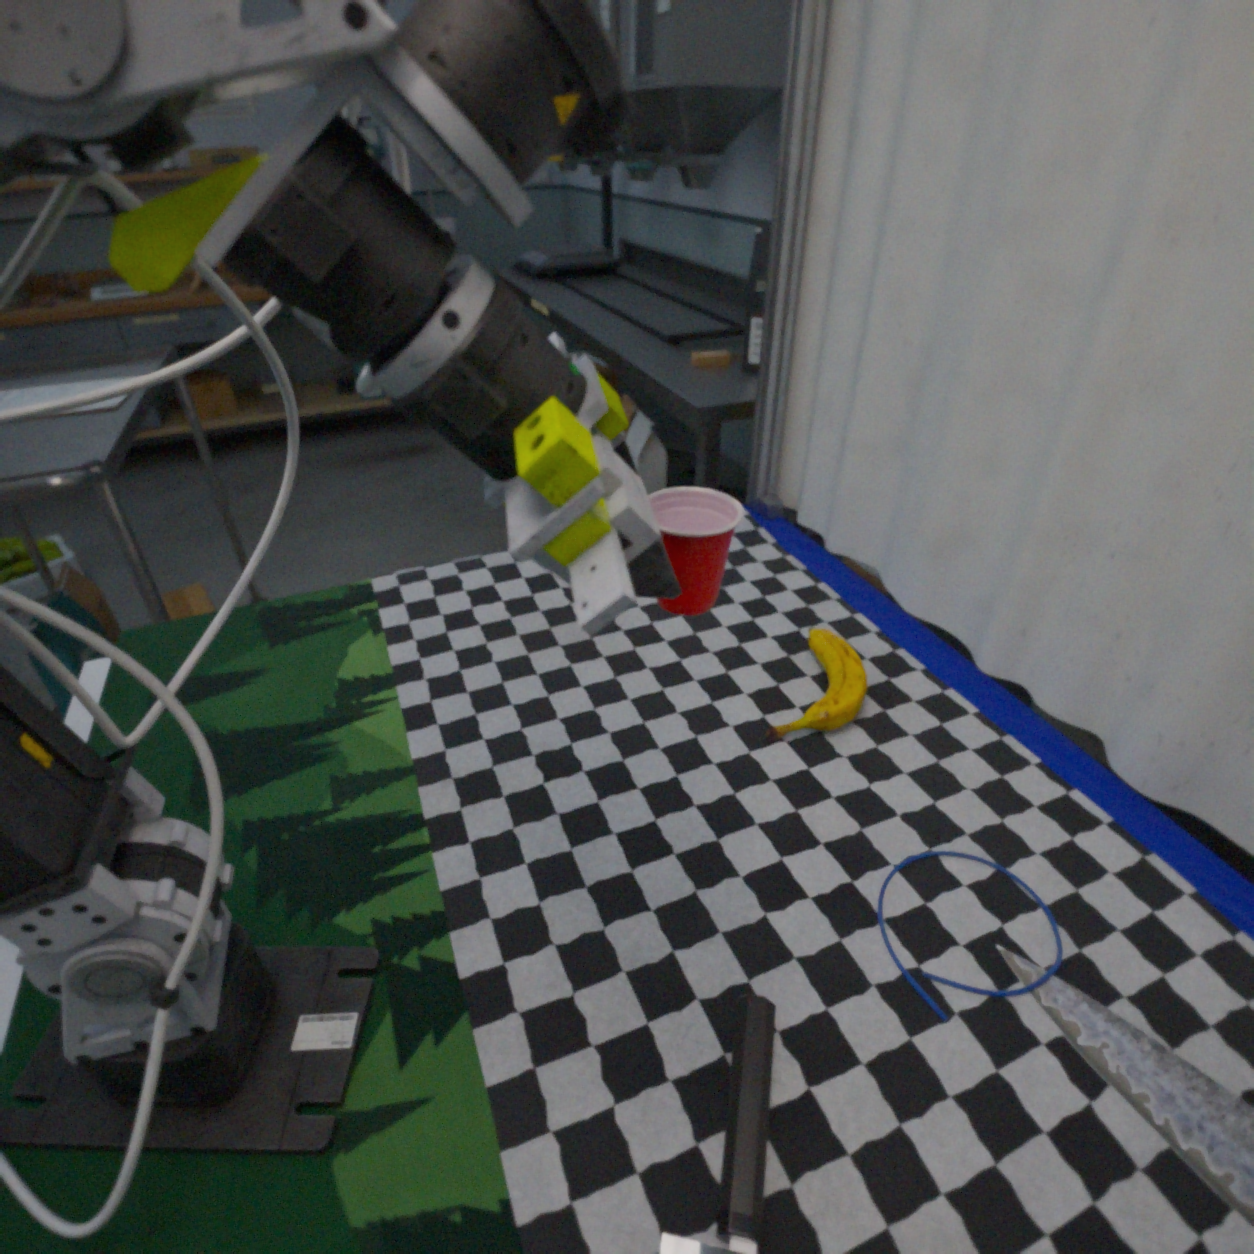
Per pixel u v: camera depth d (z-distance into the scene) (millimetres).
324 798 632
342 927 528
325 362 3694
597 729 697
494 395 246
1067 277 595
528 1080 438
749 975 493
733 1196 370
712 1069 443
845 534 960
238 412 3305
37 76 165
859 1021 466
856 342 863
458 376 239
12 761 303
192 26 171
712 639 816
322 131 205
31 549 1698
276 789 640
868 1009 472
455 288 240
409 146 221
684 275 2634
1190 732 574
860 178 781
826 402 935
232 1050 419
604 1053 452
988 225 645
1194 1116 406
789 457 1057
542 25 199
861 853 575
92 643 312
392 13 3026
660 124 1792
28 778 308
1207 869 558
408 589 898
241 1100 421
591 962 502
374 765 664
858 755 665
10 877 298
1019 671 744
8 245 2965
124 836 367
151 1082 345
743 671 768
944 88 660
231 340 349
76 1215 379
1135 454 579
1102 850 572
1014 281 632
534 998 481
